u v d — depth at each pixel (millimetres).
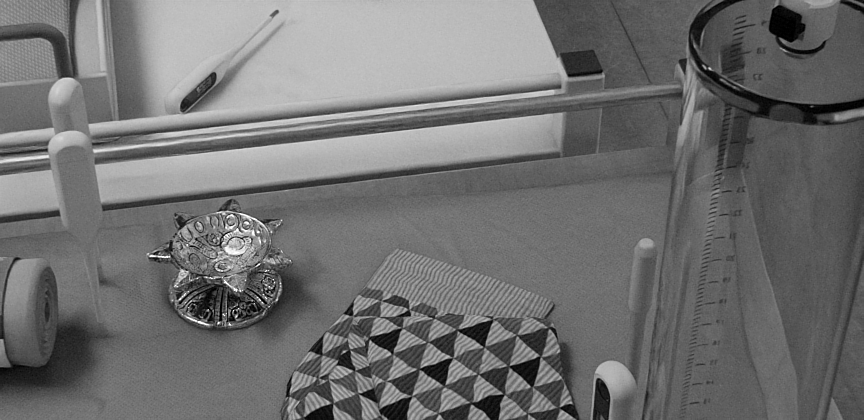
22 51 1063
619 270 852
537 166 919
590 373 798
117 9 1142
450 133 1038
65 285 846
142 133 969
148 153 855
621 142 2374
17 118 1000
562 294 840
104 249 866
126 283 847
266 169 1012
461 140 1032
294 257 861
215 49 1106
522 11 1139
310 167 1013
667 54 2535
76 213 760
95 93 998
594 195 897
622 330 820
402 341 790
